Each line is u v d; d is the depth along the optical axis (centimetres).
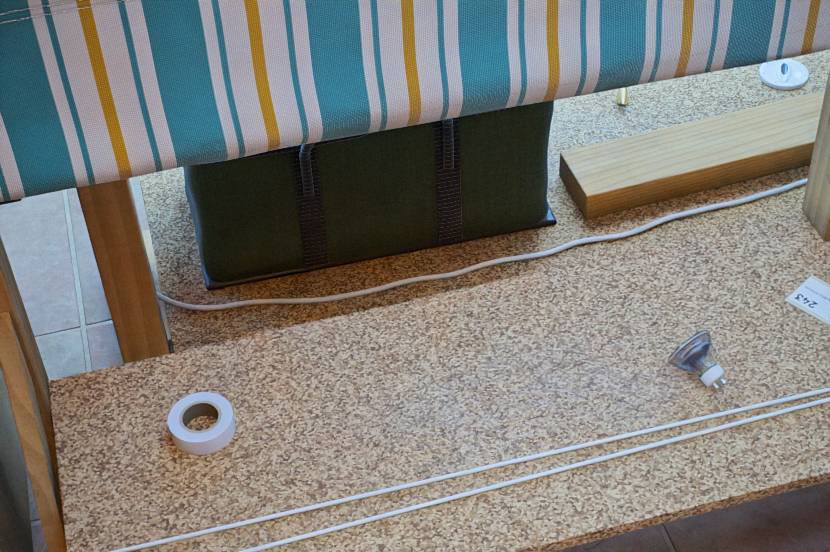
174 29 105.5
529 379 138.3
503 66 114.9
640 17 116.3
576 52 116.2
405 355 141.3
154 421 136.5
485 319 144.4
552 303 145.7
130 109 108.1
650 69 119.9
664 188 169.2
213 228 157.3
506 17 112.8
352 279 163.2
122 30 104.5
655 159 170.5
